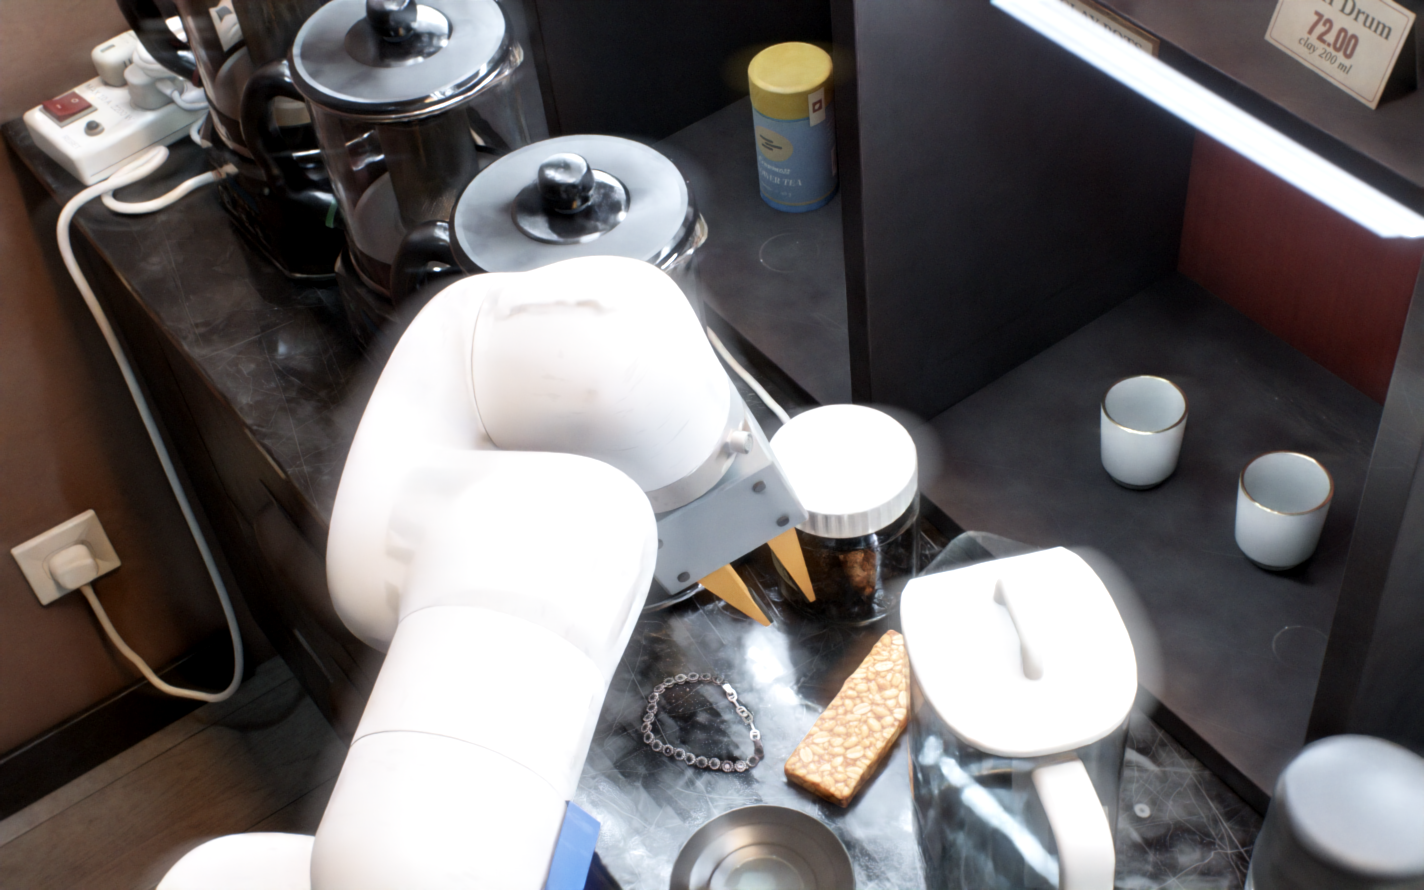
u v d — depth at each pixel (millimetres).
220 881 701
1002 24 1067
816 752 1097
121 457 1898
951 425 1252
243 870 703
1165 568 1155
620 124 1455
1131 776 1086
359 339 1364
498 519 673
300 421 1343
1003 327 1247
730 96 1508
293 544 1492
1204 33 800
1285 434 1221
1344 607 894
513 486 682
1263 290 1270
